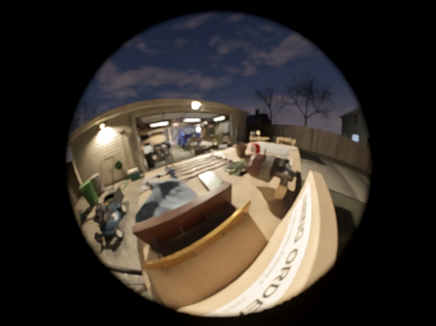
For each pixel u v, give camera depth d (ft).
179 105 8.304
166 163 10.200
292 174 0.554
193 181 1.175
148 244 0.237
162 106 7.000
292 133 15.054
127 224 1.766
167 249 0.277
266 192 0.748
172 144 26.141
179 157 12.532
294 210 0.222
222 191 0.561
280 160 1.130
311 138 11.334
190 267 0.199
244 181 0.987
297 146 14.947
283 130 16.759
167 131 29.314
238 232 0.421
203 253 0.294
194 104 9.010
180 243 0.340
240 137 17.957
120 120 4.087
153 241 0.264
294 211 0.216
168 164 9.737
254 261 0.214
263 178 0.725
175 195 0.868
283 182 0.579
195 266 0.210
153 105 5.887
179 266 0.191
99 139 2.507
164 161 11.206
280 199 0.600
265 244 0.299
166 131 29.026
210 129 14.539
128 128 5.103
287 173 0.531
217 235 0.344
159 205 0.673
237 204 0.664
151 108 6.220
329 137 7.174
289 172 0.544
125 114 4.309
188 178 1.262
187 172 1.410
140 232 0.213
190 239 0.378
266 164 0.687
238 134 17.296
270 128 19.450
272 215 0.488
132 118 5.071
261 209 0.569
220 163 1.783
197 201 0.469
